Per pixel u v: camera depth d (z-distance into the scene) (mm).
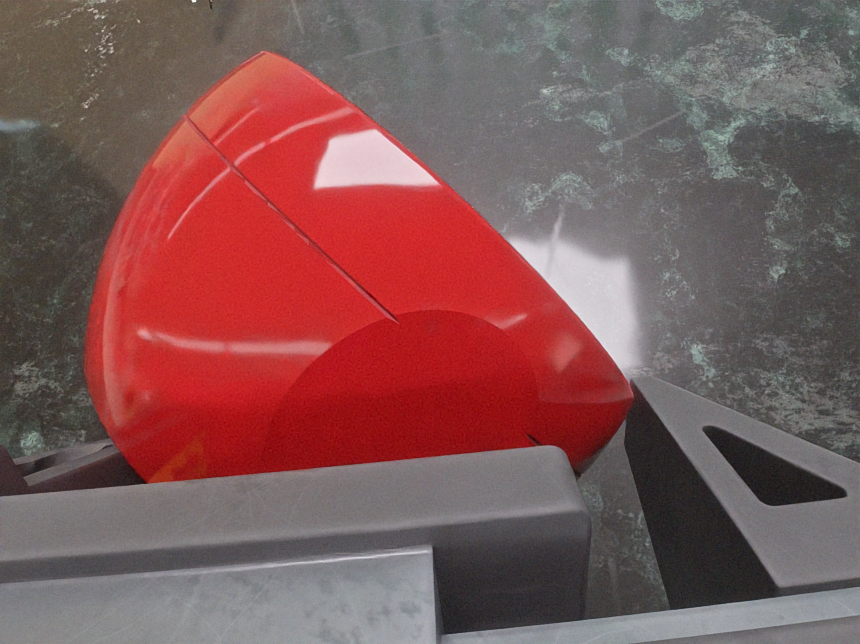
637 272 308
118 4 408
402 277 58
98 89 383
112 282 70
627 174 327
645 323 298
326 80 368
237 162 62
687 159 327
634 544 265
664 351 293
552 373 65
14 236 350
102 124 373
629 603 257
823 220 308
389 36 375
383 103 358
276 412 60
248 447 62
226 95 70
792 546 61
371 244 58
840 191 313
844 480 69
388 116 354
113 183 356
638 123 338
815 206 311
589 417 72
